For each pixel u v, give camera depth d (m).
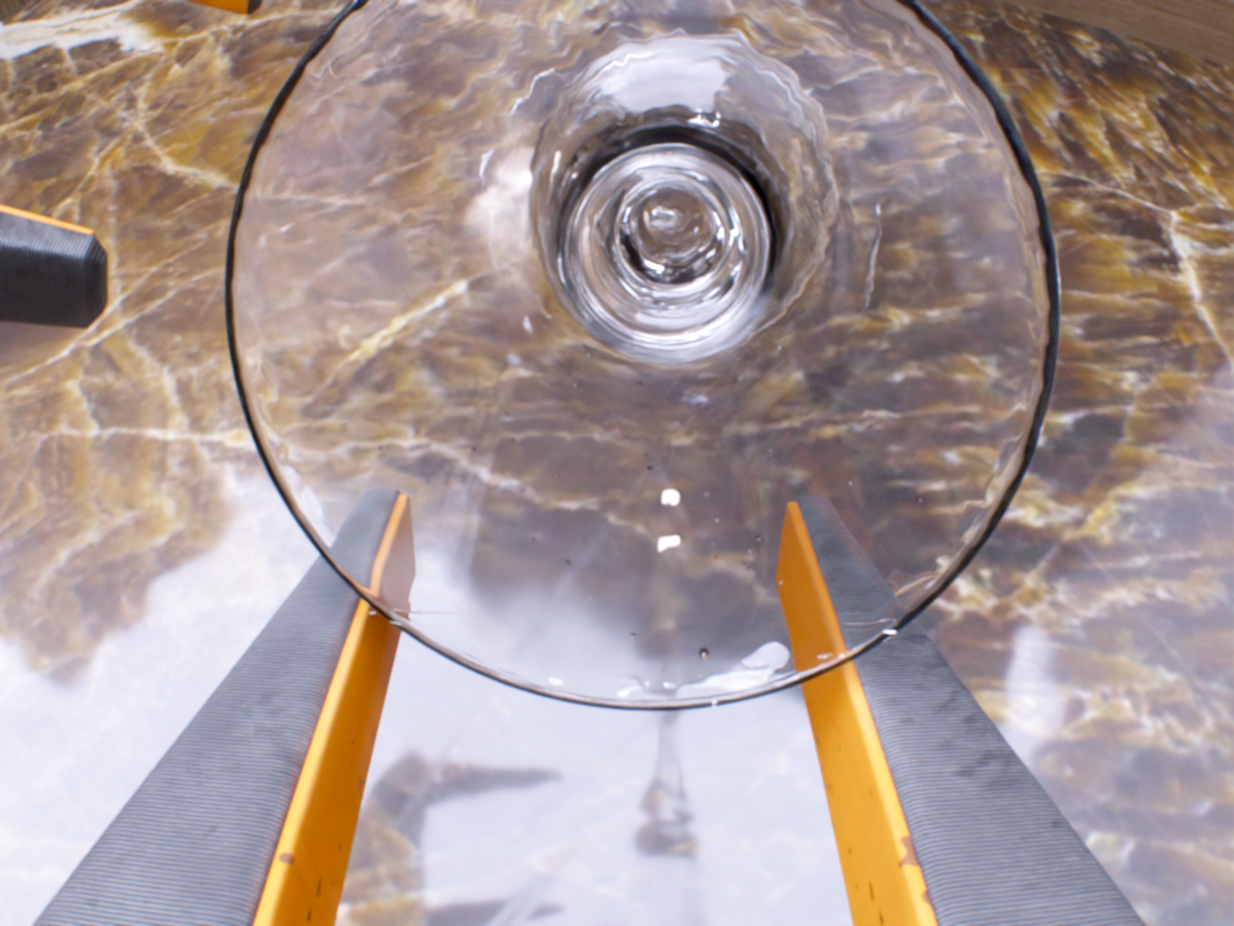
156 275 0.457
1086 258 0.435
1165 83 0.539
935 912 0.055
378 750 0.302
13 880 0.272
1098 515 0.345
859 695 0.073
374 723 0.081
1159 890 0.259
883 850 0.062
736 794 0.289
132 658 0.324
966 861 0.057
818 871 0.273
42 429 0.396
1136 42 0.572
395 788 0.294
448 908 0.270
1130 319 0.409
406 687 0.316
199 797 0.059
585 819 0.286
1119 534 0.339
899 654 0.076
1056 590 0.327
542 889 0.273
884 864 0.062
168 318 0.436
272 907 0.053
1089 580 0.328
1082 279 0.426
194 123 0.547
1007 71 0.544
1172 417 0.373
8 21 0.695
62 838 0.282
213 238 0.472
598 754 0.299
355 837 0.284
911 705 0.071
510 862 0.278
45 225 0.085
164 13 0.658
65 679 0.319
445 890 0.273
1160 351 0.396
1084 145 0.494
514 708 0.310
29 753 0.301
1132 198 0.464
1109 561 0.333
